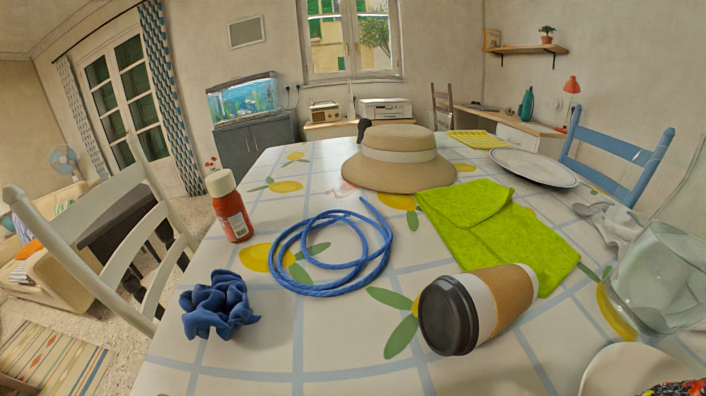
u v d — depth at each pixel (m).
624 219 0.191
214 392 0.111
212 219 1.739
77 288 0.620
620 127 0.605
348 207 0.337
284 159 0.576
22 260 0.602
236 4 1.263
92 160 1.613
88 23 0.869
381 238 0.269
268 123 1.614
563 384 0.079
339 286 0.210
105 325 0.711
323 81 1.854
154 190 0.449
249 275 0.228
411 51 1.697
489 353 0.124
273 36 1.508
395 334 0.158
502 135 1.224
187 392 0.105
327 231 0.290
